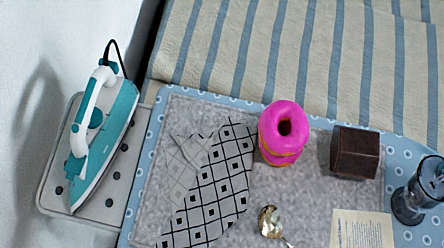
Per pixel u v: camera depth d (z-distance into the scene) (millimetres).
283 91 1415
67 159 881
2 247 896
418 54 1475
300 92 1413
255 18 1534
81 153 874
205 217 893
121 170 966
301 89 1418
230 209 887
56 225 1138
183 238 876
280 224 884
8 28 805
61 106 1065
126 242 881
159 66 1445
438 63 1461
